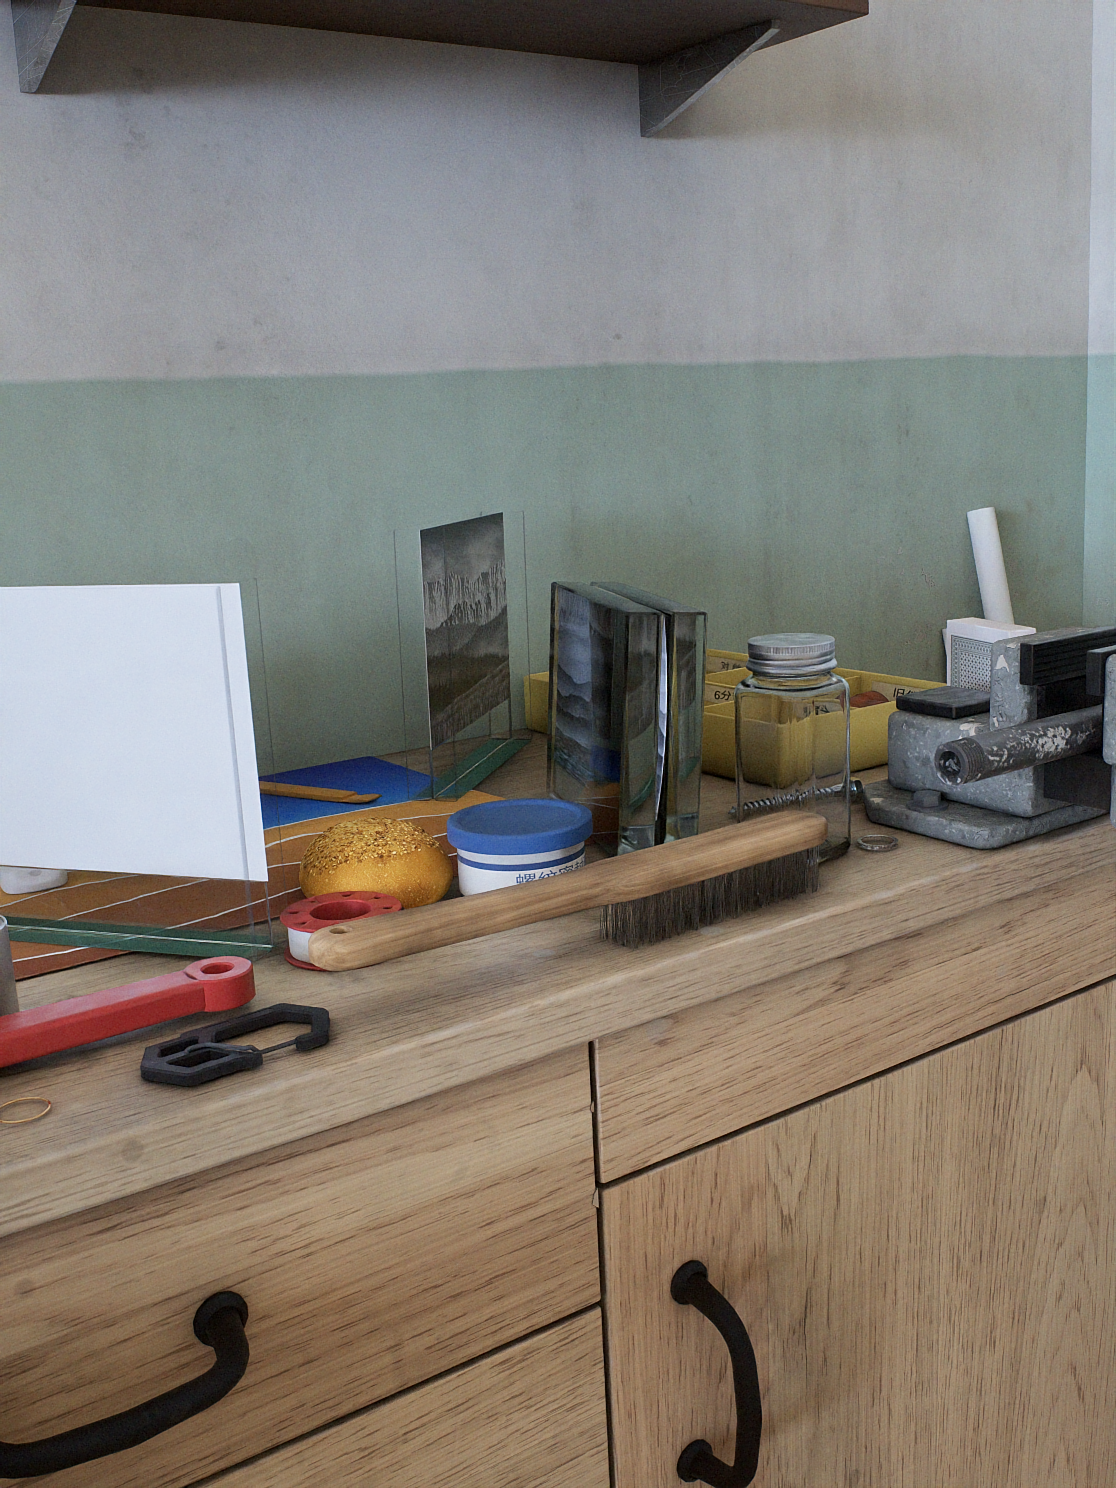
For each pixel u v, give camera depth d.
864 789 0.837
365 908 0.659
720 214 1.138
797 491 1.227
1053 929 0.792
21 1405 0.498
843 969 0.701
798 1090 0.696
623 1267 0.649
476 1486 0.620
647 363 1.119
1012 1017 0.791
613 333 1.097
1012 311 1.346
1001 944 0.768
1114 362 1.395
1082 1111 0.836
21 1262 0.491
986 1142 0.788
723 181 1.134
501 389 1.050
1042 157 1.338
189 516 0.934
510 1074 0.597
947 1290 0.788
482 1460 0.620
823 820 0.693
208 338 0.923
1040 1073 0.806
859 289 1.233
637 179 1.089
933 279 1.281
